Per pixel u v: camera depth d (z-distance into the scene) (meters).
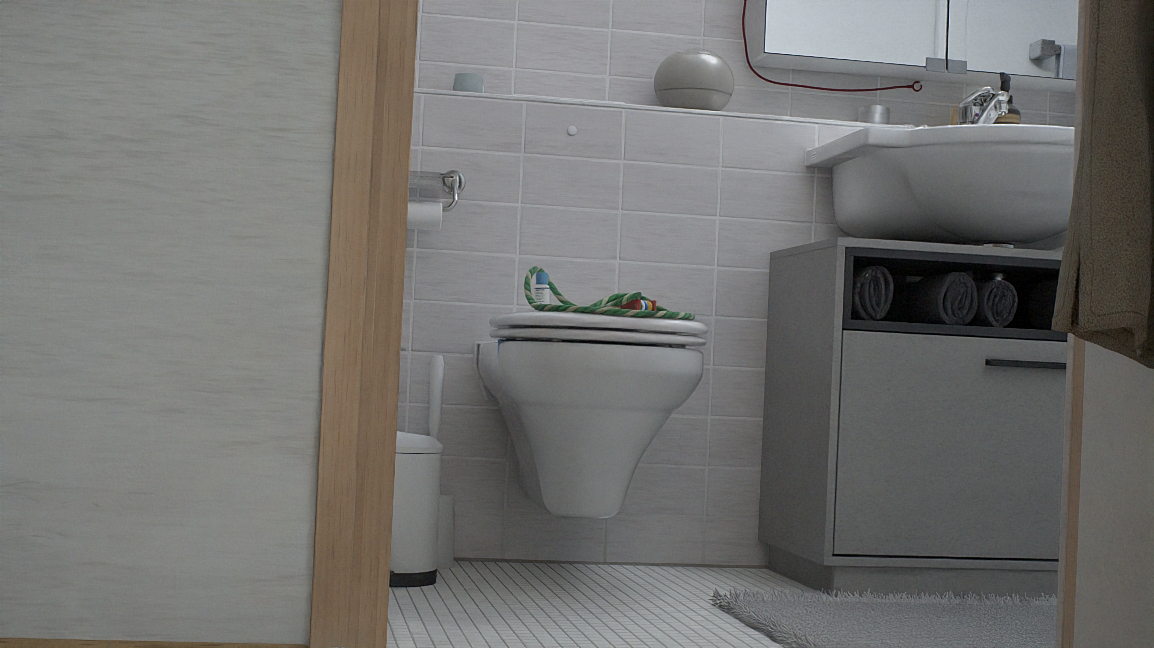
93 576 1.715
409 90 1.830
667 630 2.330
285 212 1.761
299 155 1.765
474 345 3.065
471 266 3.073
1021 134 2.752
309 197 1.766
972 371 2.818
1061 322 1.745
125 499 1.723
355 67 1.767
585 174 3.117
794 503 2.938
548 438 2.695
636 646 2.176
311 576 1.756
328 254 1.768
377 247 1.778
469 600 2.538
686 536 3.136
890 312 3.070
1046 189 2.812
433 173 3.038
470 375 3.068
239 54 1.756
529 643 2.161
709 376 3.152
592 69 3.323
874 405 2.784
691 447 3.142
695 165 3.157
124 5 1.735
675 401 2.645
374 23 1.772
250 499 1.747
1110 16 1.683
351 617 1.763
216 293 1.746
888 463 2.786
